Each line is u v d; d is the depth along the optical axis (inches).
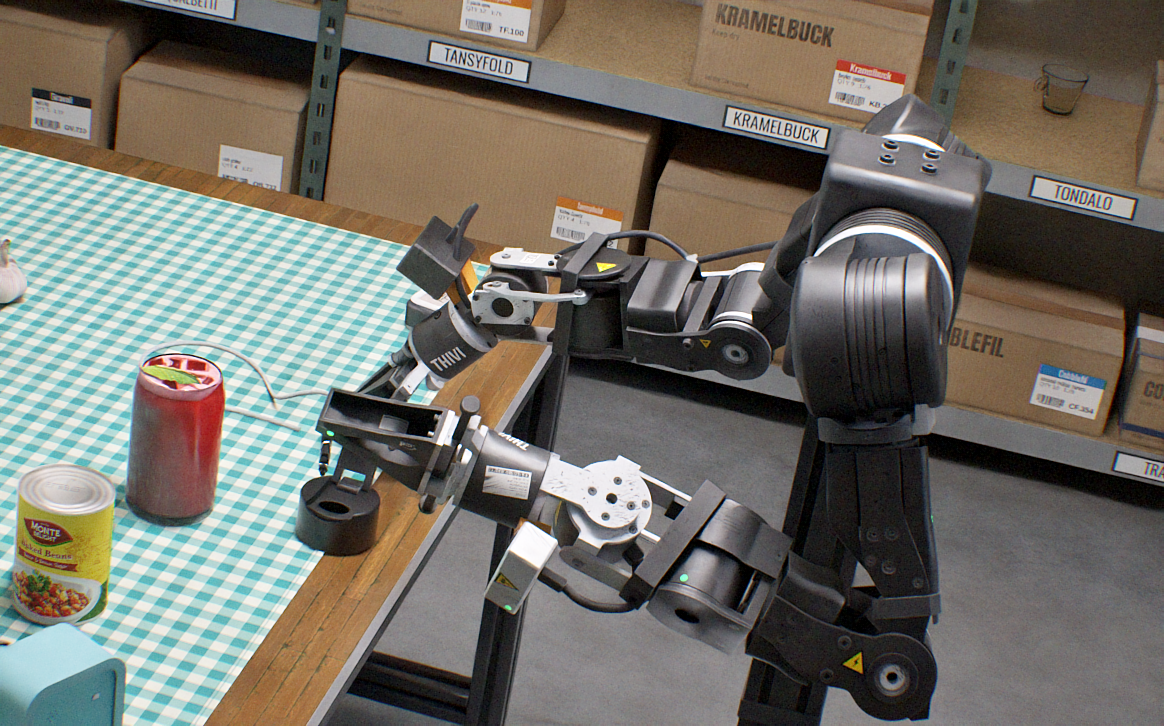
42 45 158.84
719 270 154.81
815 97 149.45
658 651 132.85
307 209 104.00
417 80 156.47
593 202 155.08
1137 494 158.95
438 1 151.59
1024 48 163.76
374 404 62.76
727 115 150.11
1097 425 153.67
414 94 154.58
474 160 155.55
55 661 64.52
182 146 159.42
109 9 163.45
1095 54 162.87
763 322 77.16
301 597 76.41
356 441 63.04
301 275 97.84
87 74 158.97
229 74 161.07
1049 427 154.18
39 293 92.65
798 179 157.71
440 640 130.43
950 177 65.82
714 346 78.12
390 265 100.06
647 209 162.35
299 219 102.83
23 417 83.77
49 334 89.72
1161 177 146.91
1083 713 133.50
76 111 160.14
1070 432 154.00
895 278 60.61
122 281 94.75
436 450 61.83
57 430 83.35
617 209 154.94
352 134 156.51
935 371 60.26
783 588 61.64
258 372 89.67
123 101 158.98
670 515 64.11
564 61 151.17
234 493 81.48
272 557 78.22
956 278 65.19
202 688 70.97
